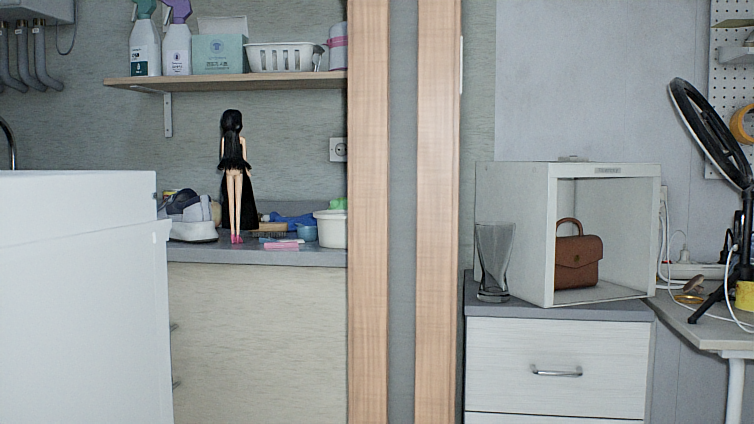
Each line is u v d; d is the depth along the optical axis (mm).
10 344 723
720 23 1417
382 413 945
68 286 819
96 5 1758
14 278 728
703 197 1549
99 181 875
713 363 1585
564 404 1230
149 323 1003
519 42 1584
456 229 903
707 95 1524
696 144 1540
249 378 1257
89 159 1809
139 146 1779
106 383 898
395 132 910
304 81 1502
